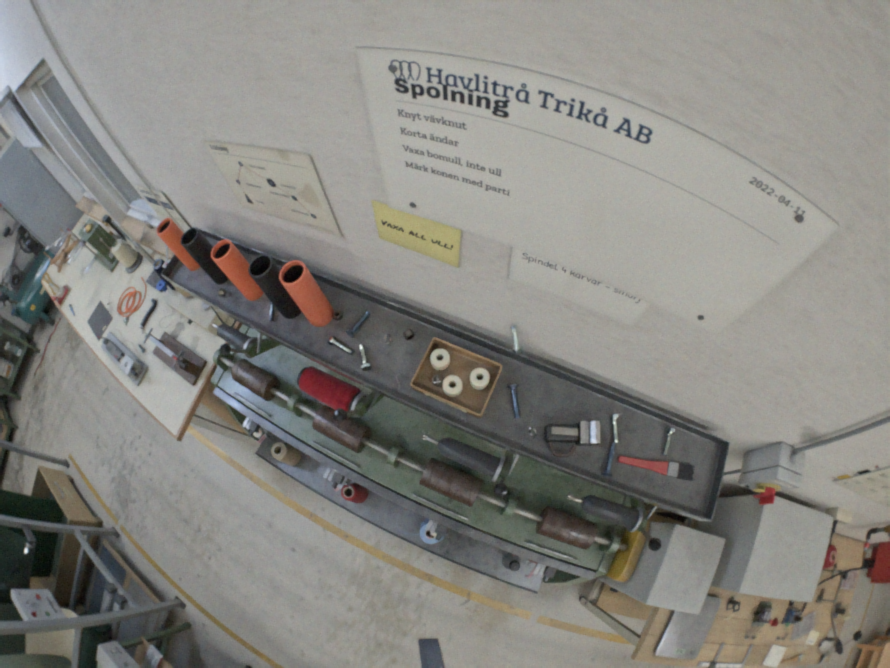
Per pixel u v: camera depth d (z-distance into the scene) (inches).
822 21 3.29
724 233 11.94
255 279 26.18
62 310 61.09
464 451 33.45
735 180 9.77
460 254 22.85
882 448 14.43
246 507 77.00
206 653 59.58
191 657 58.30
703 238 12.80
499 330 29.75
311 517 76.43
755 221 10.54
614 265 17.14
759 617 32.53
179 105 18.61
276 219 29.07
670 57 7.66
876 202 6.03
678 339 19.75
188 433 84.31
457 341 30.76
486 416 28.26
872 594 44.86
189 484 78.76
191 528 74.04
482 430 27.85
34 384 90.81
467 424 28.07
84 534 58.11
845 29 2.85
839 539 35.47
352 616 67.02
